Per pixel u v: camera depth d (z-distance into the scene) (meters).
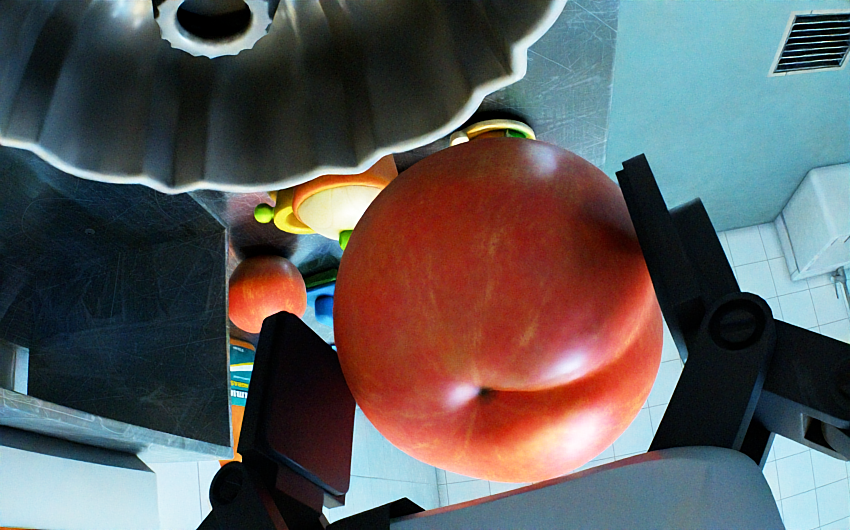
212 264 0.554
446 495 2.893
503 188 0.127
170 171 0.318
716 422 0.081
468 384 0.130
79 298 0.574
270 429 0.131
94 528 0.348
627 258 0.128
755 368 0.082
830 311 2.786
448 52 0.294
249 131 0.335
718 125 2.096
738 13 1.536
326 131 0.327
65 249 0.559
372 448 1.913
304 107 0.331
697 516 0.067
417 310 0.125
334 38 0.339
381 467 1.973
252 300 0.598
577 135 0.495
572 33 0.380
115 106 0.304
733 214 2.867
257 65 0.342
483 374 0.126
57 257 0.572
